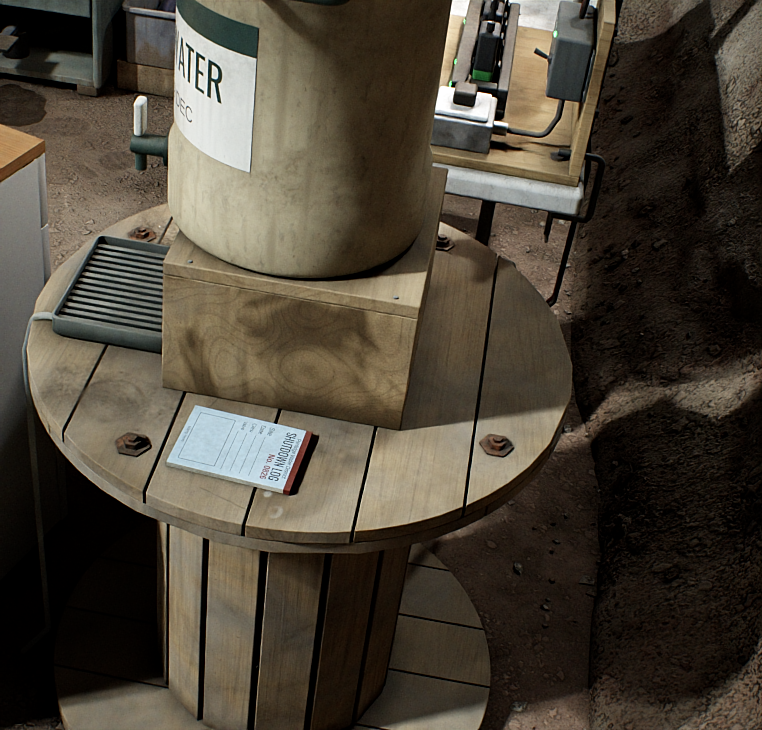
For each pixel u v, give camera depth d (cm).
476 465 155.3
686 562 220.7
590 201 207.5
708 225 279.0
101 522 235.7
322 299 148.1
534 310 181.4
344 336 150.9
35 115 347.7
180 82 142.5
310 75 132.2
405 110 139.8
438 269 186.6
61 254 298.9
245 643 183.3
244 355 154.9
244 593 176.9
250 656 184.7
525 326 178.2
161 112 355.9
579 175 199.8
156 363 163.6
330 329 150.6
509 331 176.9
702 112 321.6
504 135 204.6
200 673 192.7
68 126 344.9
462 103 201.1
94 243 177.2
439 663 214.0
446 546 240.6
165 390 159.8
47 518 229.7
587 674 220.5
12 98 353.8
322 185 140.7
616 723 205.7
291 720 194.6
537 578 236.7
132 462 149.4
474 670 213.7
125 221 187.6
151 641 211.0
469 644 217.8
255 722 194.3
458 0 253.1
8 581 222.5
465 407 163.5
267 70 132.4
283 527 144.0
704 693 196.6
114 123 348.6
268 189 141.1
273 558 171.3
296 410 159.0
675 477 238.5
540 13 252.6
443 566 231.1
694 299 271.1
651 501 238.2
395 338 150.0
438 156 201.4
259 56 131.8
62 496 231.4
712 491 229.4
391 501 149.1
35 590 221.7
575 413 274.6
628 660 213.2
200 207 146.5
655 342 272.2
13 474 213.3
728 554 214.8
